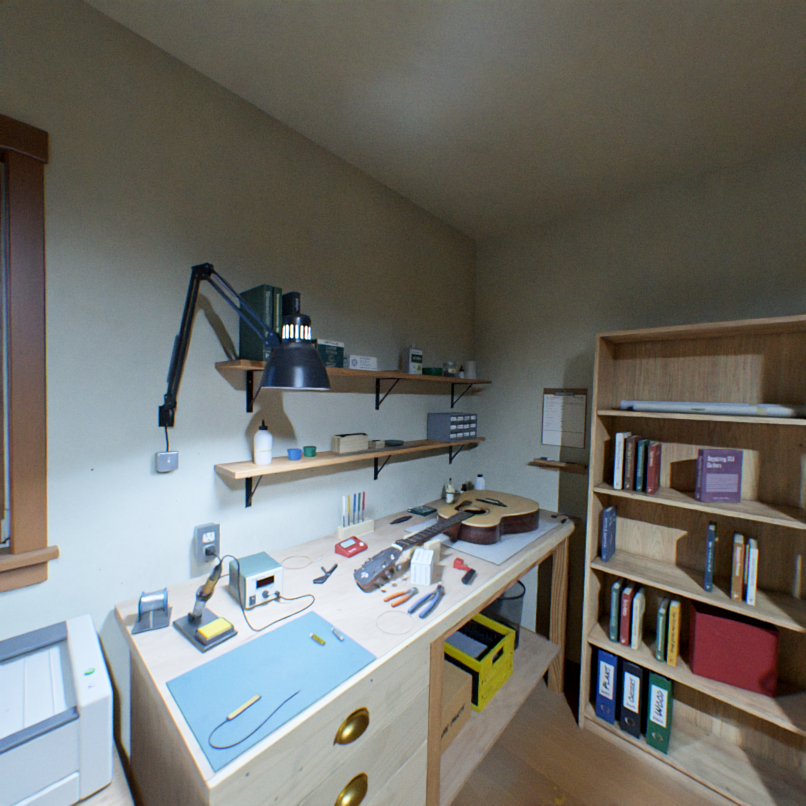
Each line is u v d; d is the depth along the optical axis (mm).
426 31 1005
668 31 989
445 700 1311
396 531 1631
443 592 1123
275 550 1411
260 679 774
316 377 854
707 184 1595
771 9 927
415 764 1001
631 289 1790
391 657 857
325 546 1455
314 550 1416
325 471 1568
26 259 880
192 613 953
